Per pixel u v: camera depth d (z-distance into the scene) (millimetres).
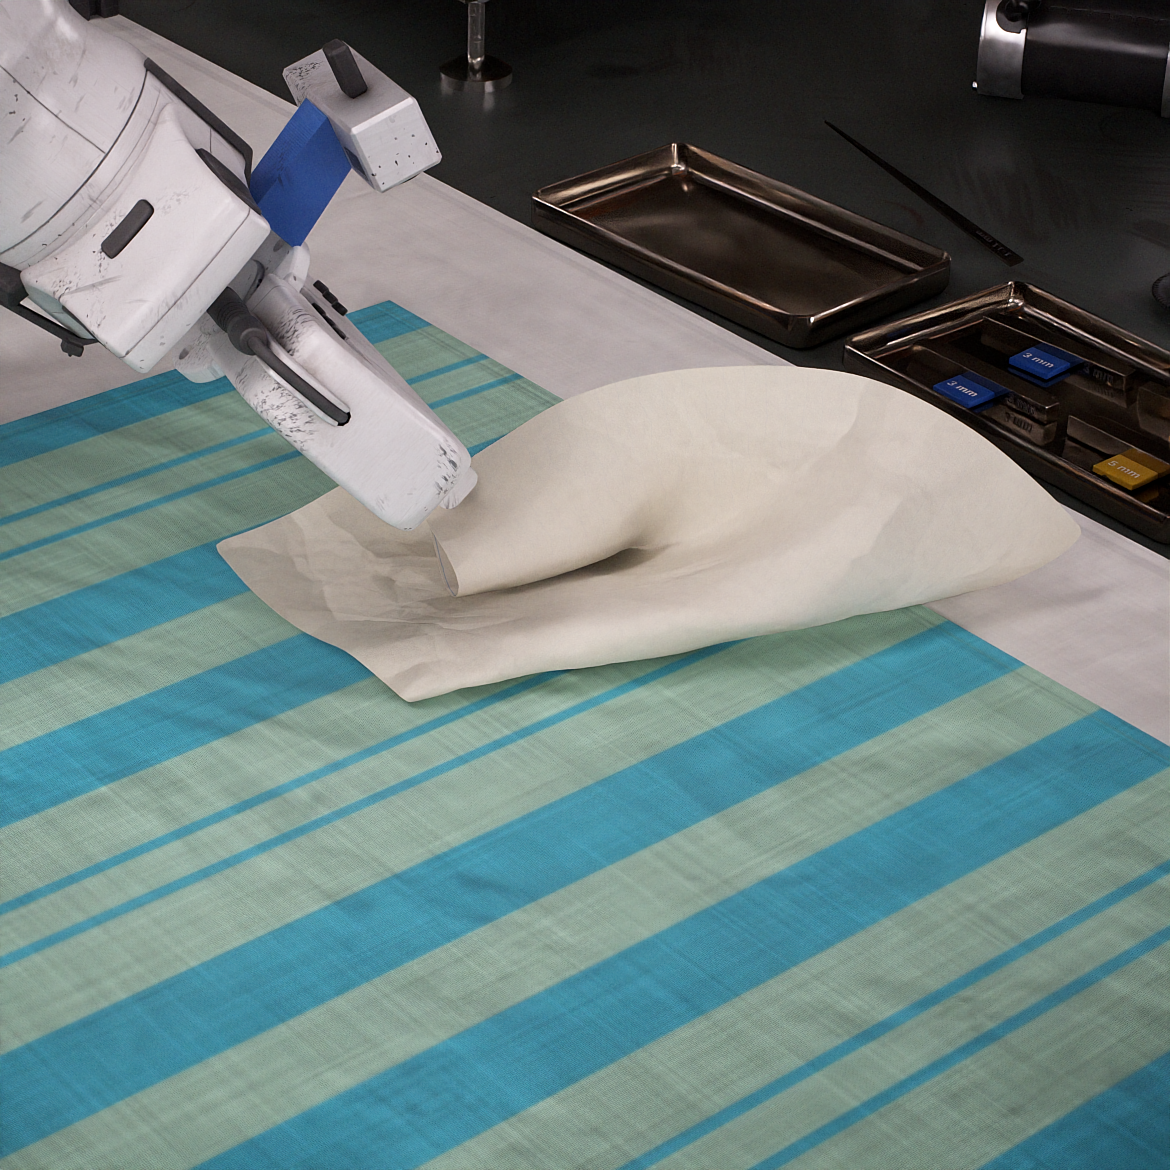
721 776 983
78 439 1173
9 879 923
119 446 1169
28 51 933
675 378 1076
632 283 1316
